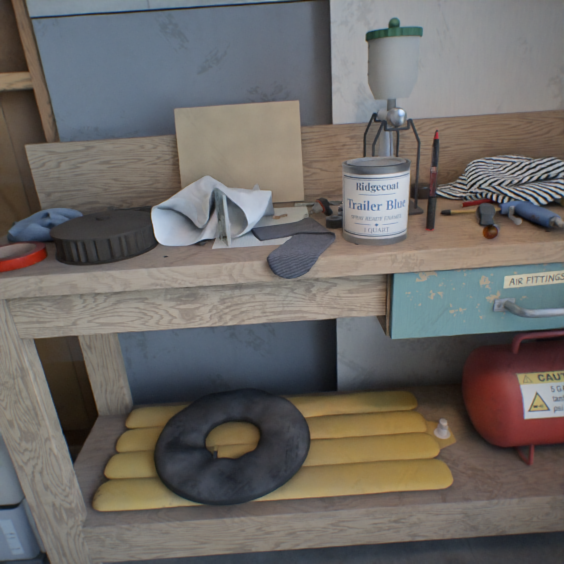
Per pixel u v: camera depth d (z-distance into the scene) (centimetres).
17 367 78.3
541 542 116.2
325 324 137.0
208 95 111.3
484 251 69.4
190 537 95.7
